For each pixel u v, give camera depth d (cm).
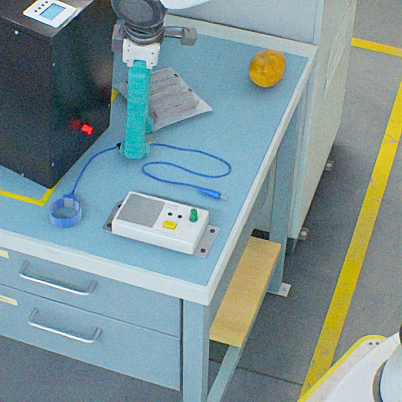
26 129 168.7
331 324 254.1
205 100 195.9
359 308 258.3
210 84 199.8
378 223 281.5
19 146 172.8
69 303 186.0
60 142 171.4
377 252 273.1
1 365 242.7
